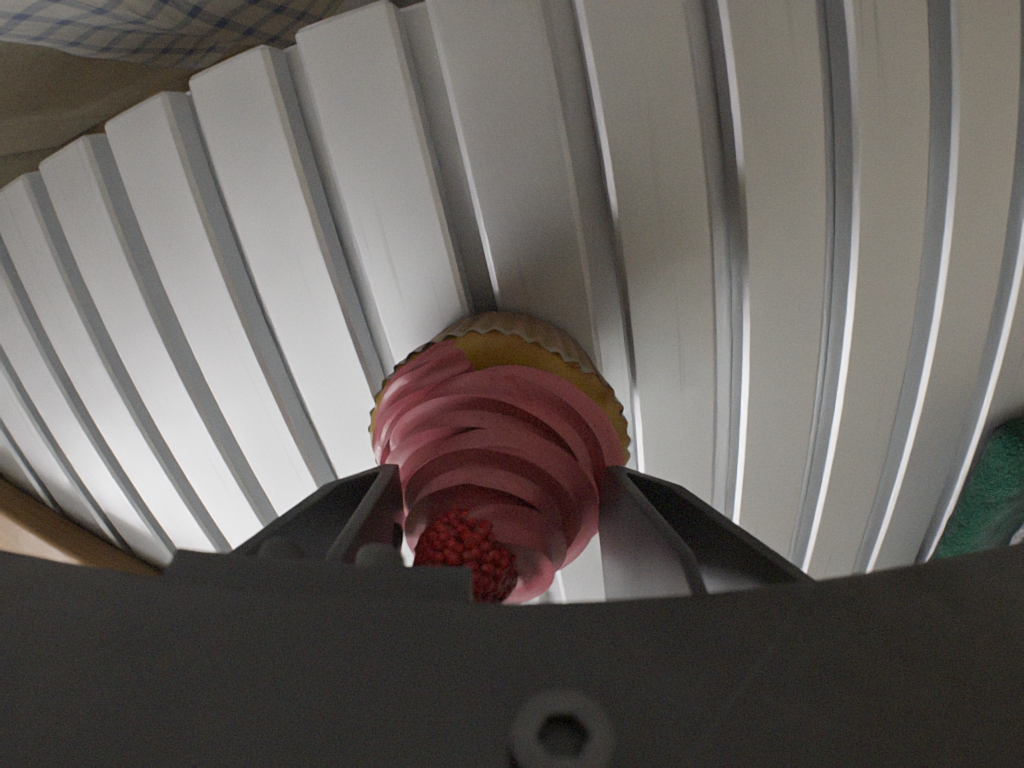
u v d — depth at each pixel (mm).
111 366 154
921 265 128
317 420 156
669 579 60
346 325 139
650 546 68
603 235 134
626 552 80
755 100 103
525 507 88
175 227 126
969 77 90
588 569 183
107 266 133
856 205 113
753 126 106
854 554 175
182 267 132
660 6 94
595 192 129
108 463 178
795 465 154
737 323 138
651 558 67
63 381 160
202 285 135
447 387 103
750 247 121
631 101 106
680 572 56
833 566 179
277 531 72
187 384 154
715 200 127
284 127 113
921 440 146
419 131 113
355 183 119
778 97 102
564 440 98
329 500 81
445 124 122
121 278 135
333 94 108
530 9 97
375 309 138
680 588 56
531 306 133
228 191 121
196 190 122
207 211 126
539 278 129
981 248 112
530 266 128
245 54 103
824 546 173
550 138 112
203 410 160
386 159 116
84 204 123
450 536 83
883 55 92
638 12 96
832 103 110
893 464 159
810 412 144
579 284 130
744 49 97
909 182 107
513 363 107
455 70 105
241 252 142
